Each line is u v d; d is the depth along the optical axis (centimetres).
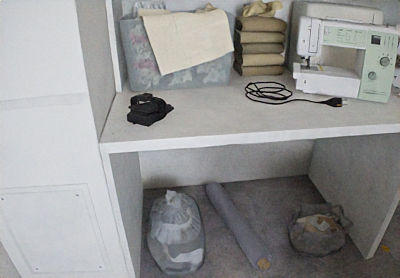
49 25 64.5
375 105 102.6
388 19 140.3
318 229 128.4
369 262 125.5
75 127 78.4
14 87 70.6
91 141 81.1
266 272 125.6
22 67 68.4
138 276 120.7
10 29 63.4
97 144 81.8
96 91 83.8
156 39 102.2
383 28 94.4
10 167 82.0
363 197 128.5
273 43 125.5
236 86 119.8
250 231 136.0
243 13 119.1
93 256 103.3
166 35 102.0
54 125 77.3
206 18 100.8
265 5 116.7
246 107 100.6
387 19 140.3
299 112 96.7
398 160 104.2
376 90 101.5
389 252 129.2
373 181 120.7
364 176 127.3
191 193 175.5
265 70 129.9
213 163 176.0
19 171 83.0
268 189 177.0
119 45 115.3
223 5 130.6
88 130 79.3
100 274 109.9
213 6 121.9
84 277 110.0
